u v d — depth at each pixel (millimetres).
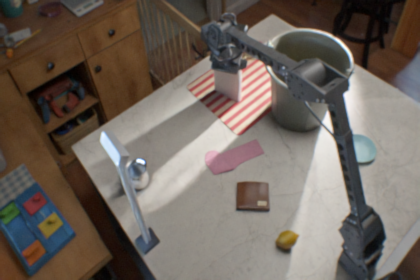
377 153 1283
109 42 1993
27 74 1760
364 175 1231
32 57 1735
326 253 1073
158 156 1337
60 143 2177
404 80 2628
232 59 1199
